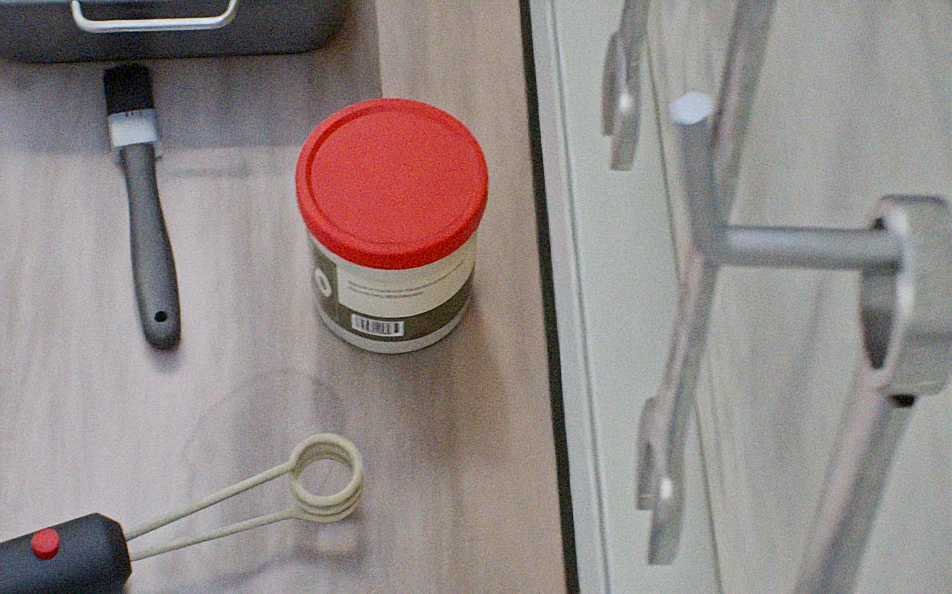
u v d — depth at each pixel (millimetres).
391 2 1399
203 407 1186
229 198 1285
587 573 732
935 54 427
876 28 475
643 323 758
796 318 567
